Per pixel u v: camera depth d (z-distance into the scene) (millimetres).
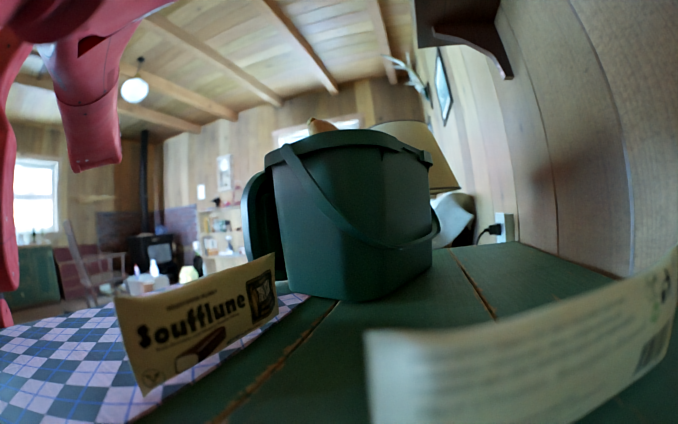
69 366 86
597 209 218
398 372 59
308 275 292
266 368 143
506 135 514
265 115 3498
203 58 1936
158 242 3267
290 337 191
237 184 3611
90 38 99
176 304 119
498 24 381
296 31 1974
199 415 88
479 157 793
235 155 3628
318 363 149
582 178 246
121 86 2049
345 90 3190
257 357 157
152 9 80
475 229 981
